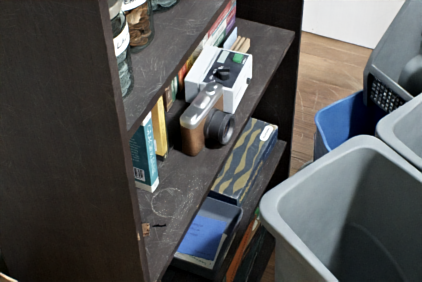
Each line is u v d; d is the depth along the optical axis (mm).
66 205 886
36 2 652
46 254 1010
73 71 697
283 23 1500
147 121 1045
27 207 938
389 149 1091
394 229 1147
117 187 804
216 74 1287
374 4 2625
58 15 651
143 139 1061
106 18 635
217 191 1533
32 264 1056
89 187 832
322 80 2631
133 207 821
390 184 1103
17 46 711
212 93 1212
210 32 1357
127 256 904
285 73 1593
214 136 1198
